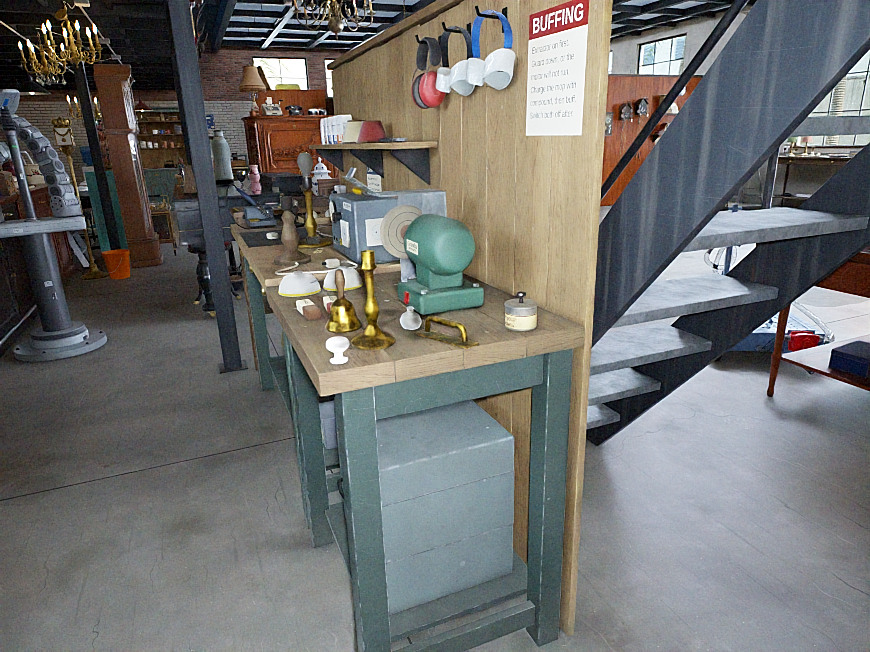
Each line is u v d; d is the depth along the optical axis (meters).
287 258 1.846
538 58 1.238
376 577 1.217
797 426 2.556
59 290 3.754
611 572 1.737
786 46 0.807
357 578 1.200
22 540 1.963
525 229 1.390
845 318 3.983
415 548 1.400
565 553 1.441
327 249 2.104
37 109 11.228
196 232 4.159
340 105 2.786
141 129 11.855
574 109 1.151
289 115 7.278
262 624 1.587
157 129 12.096
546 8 1.188
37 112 11.242
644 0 9.526
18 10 4.851
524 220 1.388
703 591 1.654
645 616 1.574
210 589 1.719
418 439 1.425
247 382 3.219
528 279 1.411
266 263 1.888
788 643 1.478
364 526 1.169
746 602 1.610
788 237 1.233
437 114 1.762
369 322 1.145
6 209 4.362
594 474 2.241
